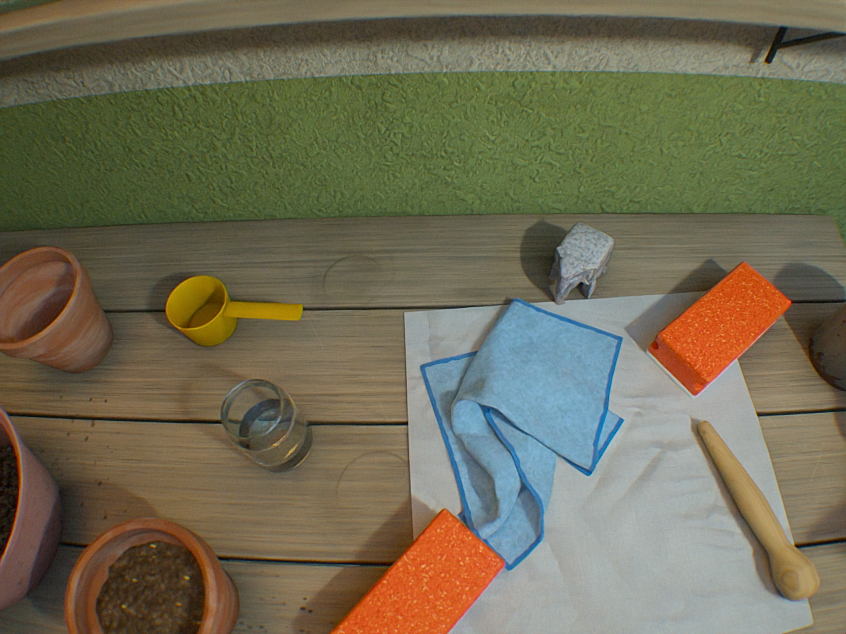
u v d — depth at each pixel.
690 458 0.523
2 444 0.528
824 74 0.509
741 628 0.440
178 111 0.566
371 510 0.513
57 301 0.597
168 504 0.518
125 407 0.572
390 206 0.702
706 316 0.553
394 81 0.539
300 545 0.497
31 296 0.571
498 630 0.453
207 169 0.642
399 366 0.589
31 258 0.552
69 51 0.493
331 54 0.511
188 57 0.509
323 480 0.529
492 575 0.437
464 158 0.630
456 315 0.616
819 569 0.461
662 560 0.476
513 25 0.485
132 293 0.649
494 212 0.711
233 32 0.488
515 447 0.511
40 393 0.583
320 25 0.485
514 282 0.638
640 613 0.454
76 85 0.529
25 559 0.433
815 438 0.528
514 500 0.498
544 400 0.543
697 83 0.531
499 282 0.639
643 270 0.641
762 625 0.440
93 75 0.520
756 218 0.676
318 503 0.517
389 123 0.586
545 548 0.487
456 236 0.675
